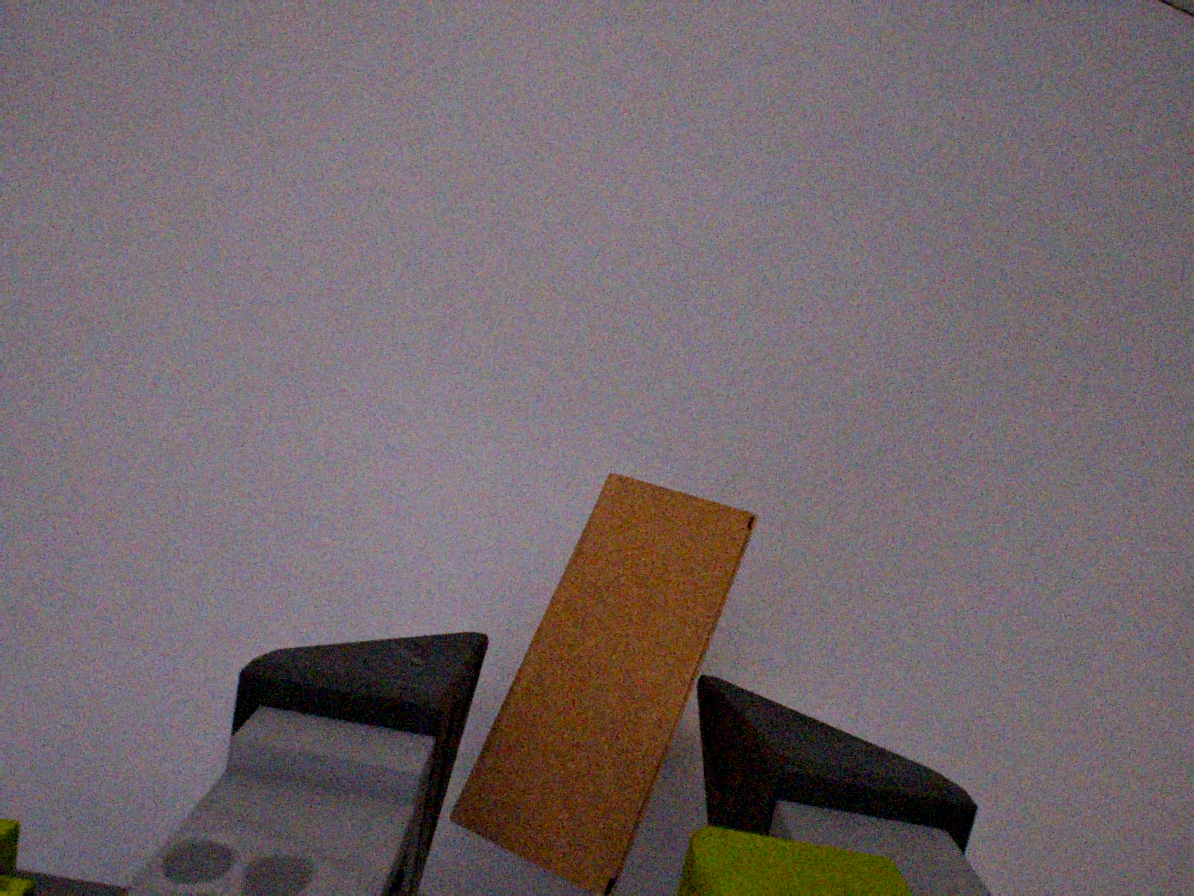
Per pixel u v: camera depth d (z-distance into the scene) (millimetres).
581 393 233
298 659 104
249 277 245
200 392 230
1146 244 256
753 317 243
